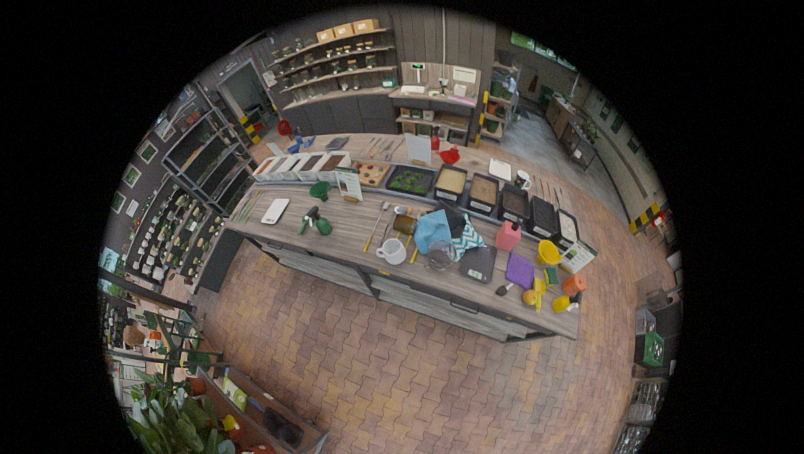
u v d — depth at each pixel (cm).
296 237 96.6
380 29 68.5
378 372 160.1
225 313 195.4
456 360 155.7
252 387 146.2
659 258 129.0
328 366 165.6
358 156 111.9
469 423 137.9
